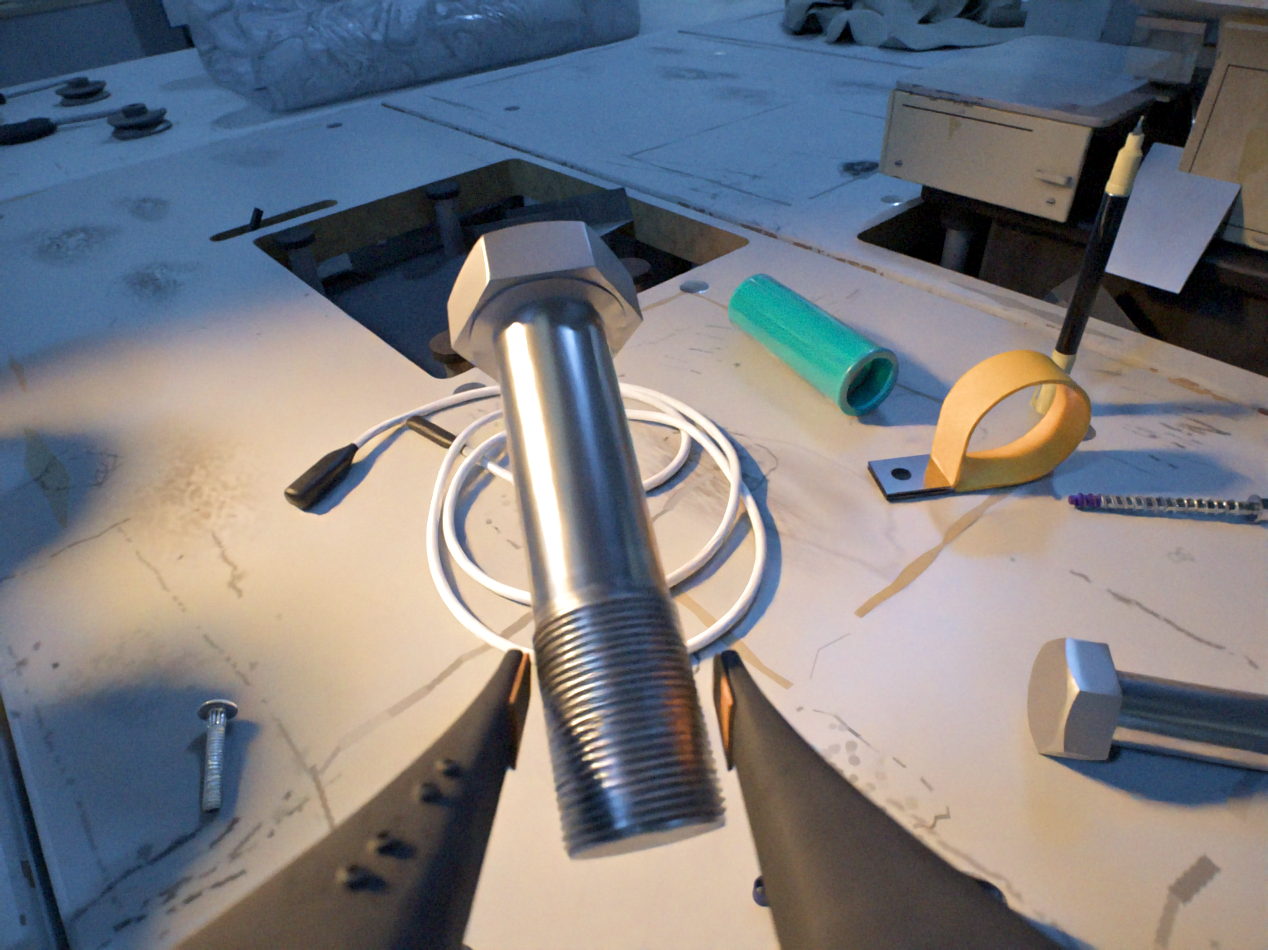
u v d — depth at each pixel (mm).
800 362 438
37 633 342
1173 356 464
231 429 459
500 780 110
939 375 461
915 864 79
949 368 466
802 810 89
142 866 258
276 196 781
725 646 317
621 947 232
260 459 434
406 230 789
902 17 1280
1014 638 311
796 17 1254
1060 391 376
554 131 897
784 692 298
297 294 598
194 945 68
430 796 90
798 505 380
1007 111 539
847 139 817
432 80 1197
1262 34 439
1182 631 308
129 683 318
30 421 480
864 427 426
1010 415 427
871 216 653
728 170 760
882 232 650
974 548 351
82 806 276
